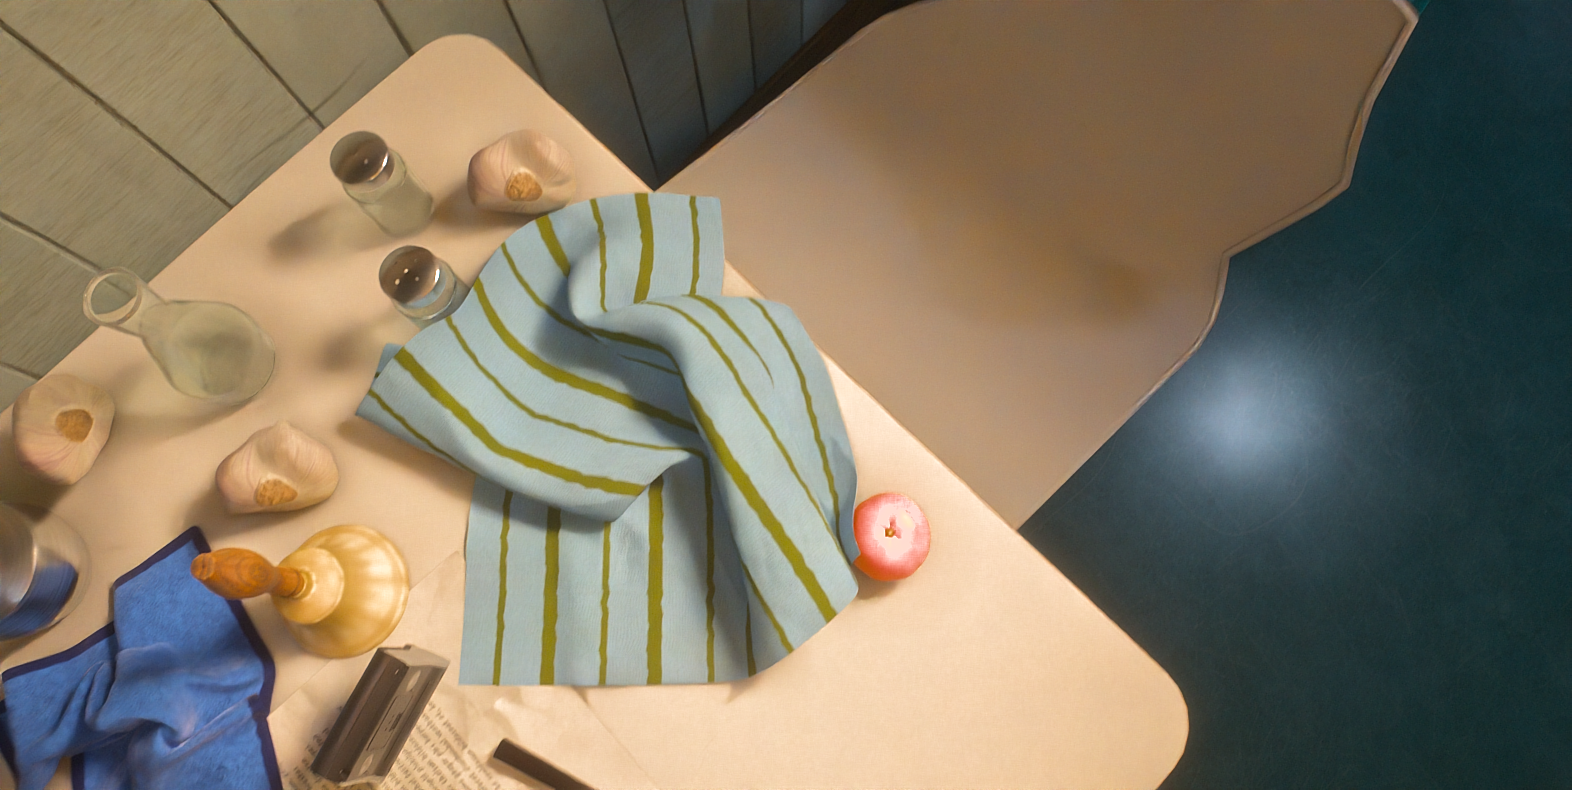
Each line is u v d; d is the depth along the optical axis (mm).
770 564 601
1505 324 1466
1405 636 1354
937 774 618
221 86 720
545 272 698
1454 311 1471
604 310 668
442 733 624
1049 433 948
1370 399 1438
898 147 1039
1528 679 1338
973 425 958
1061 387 966
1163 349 966
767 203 1013
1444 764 1312
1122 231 1005
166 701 581
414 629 640
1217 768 1314
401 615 639
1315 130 807
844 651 636
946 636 638
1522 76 1570
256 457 618
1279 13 779
